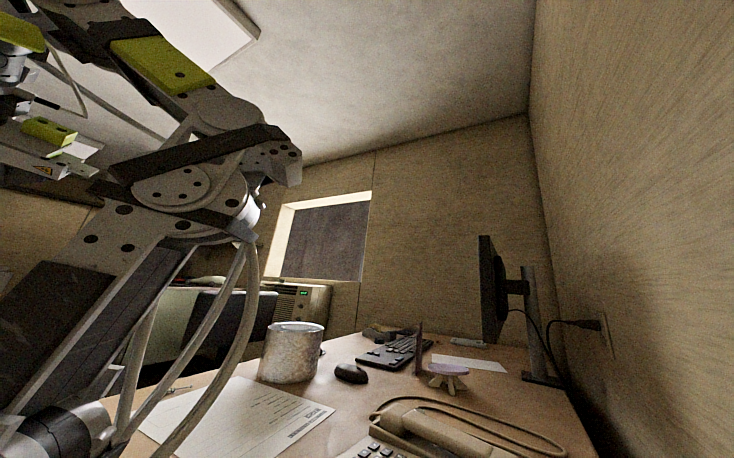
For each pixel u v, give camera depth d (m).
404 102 1.459
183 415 0.403
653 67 0.284
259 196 2.611
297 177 0.234
